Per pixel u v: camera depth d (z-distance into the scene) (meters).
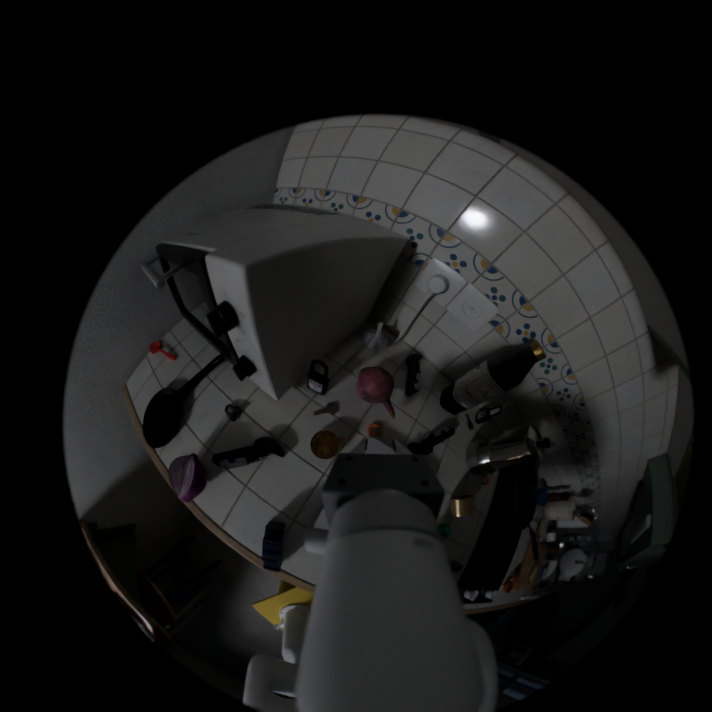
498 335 0.294
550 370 0.267
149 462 0.276
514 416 0.432
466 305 0.278
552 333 0.210
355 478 0.140
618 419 0.172
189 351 0.227
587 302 0.108
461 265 0.217
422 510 0.095
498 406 0.407
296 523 0.243
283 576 0.199
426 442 0.362
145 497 0.249
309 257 0.101
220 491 0.206
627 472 0.183
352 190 0.129
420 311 0.349
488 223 0.119
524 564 0.390
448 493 0.365
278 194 0.122
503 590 0.340
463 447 0.419
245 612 0.513
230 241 0.062
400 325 0.409
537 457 0.249
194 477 0.156
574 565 0.431
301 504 0.256
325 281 0.151
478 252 0.179
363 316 0.352
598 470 0.303
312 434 0.298
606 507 0.337
